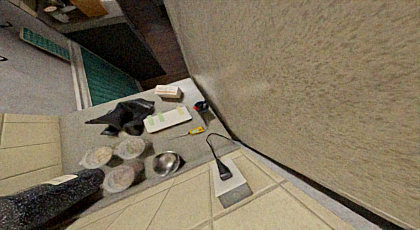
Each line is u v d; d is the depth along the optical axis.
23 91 0.410
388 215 0.069
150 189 0.297
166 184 0.291
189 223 0.142
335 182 0.094
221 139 0.434
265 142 0.183
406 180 0.052
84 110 0.476
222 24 0.109
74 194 0.284
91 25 0.767
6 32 0.469
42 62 0.532
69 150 0.409
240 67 0.124
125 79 1.237
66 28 0.734
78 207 0.342
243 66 0.118
